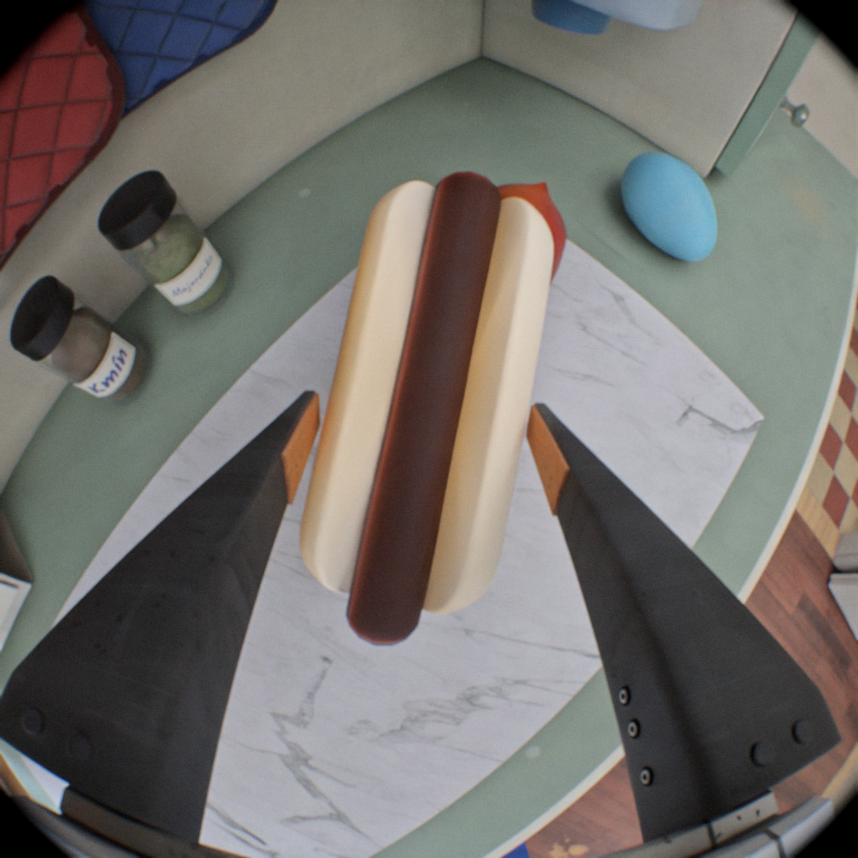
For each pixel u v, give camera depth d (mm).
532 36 253
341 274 245
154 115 160
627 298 234
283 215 259
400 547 118
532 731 180
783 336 232
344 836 164
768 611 967
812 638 924
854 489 1035
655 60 202
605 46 220
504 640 193
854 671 859
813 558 993
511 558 203
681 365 224
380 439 131
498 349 125
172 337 240
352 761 178
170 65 125
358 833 165
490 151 269
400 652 193
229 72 174
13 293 156
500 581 200
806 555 998
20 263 149
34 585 202
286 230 255
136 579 59
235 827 162
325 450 125
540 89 292
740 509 206
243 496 83
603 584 78
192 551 67
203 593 60
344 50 217
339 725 183
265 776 174
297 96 227
